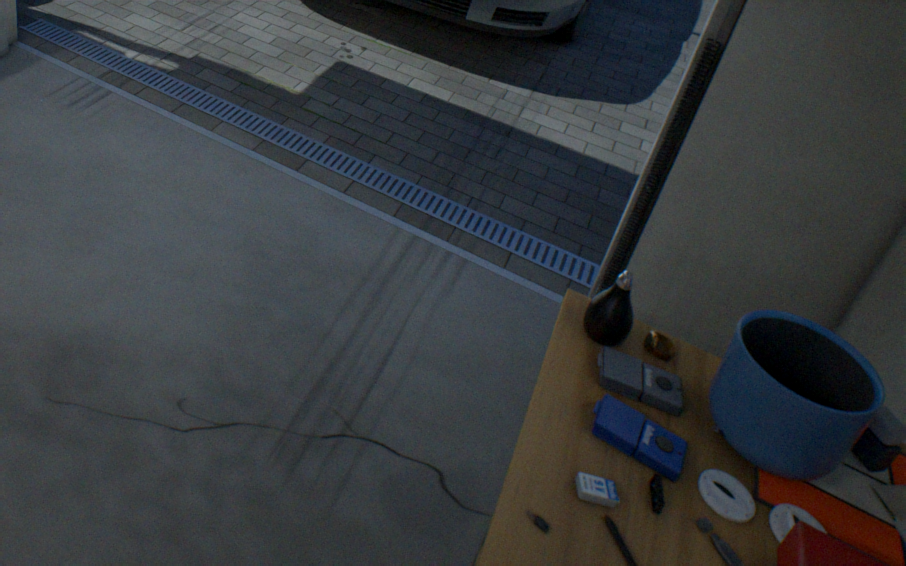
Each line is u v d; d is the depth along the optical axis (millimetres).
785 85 1689
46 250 2352
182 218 2544
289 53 3652
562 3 3491
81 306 2174
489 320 2286
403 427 1938
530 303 2365
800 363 1035
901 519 947
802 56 1652
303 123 3128
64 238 2406
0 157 2730
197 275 2325
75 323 2119
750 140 1767
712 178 1843
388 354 2136
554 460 975
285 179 2787
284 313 2228
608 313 1127
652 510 926
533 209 2783
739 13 1731
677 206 1912
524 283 2438
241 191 2701
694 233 1913
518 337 2240
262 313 2220
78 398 1916
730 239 1870
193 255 2398
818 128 1683
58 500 1689
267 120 3115
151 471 1769
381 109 3288
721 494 950
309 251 2468
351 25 3997
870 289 1697
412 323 2245
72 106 3063
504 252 2561
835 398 998
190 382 1990
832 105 1653
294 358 2091
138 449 1813
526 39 4068
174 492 1732
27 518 1649
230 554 1627
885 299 1608
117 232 2454
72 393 1926
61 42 3511
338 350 2131
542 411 1038
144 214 2542
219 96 3245
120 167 2750
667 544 895
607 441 1004
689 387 1100
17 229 2419
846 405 979
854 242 1723
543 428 1015
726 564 881
